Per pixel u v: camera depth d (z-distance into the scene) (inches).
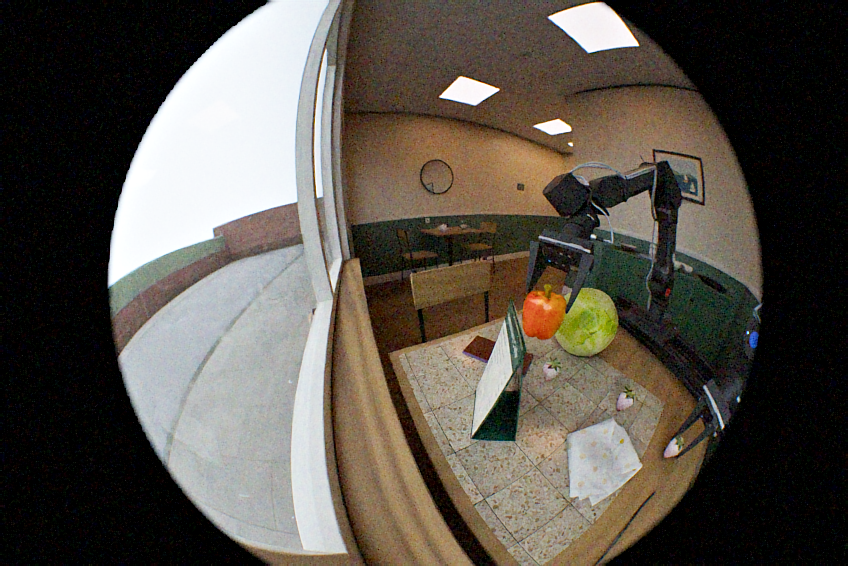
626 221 50.52
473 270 33.67
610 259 50.42
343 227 44.66
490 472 7.24
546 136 108.38
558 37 16.48
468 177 115.19
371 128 82.57
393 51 33.37
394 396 42.95
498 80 51.69
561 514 3.57
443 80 54.94
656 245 38.15
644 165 8.76
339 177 39.91
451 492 6.37
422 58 39.13
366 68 40.55
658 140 24.19
